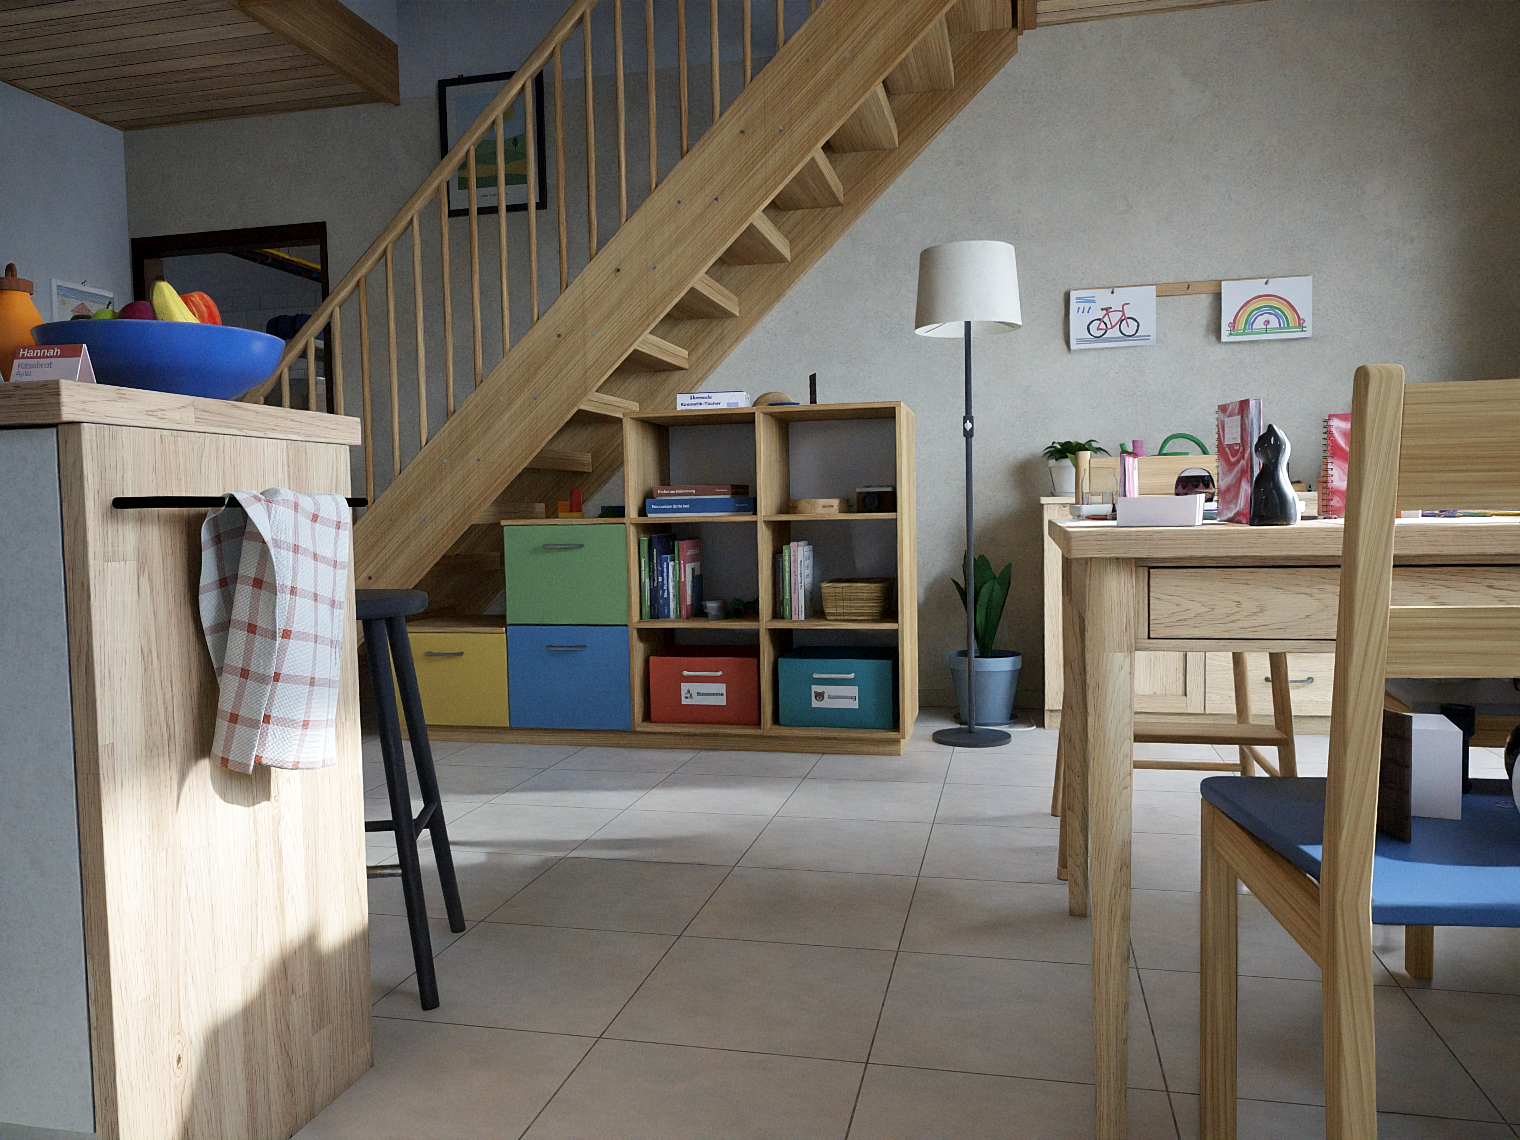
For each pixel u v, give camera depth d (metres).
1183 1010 1.699
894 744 3.464
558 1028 1.681
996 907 2.148
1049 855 2.458
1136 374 4.059
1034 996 1.757
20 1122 1.161
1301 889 0.987
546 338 3.613
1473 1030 1.617
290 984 1.397
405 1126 1.420
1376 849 1.026
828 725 3.539
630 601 3.602
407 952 1.984
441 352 4.680
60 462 1.101
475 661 3.740
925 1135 1.376
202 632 1.251
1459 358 3.818
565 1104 1.465
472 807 2.956
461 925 2.074
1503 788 1.229
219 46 4.107
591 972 1.883
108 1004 1.126
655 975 1.865
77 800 1.124
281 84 4.478
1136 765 2.694
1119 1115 1.309
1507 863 0.980
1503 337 3.784
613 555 3.606
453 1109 1.458
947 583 4.258
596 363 3.579
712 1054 1.591
